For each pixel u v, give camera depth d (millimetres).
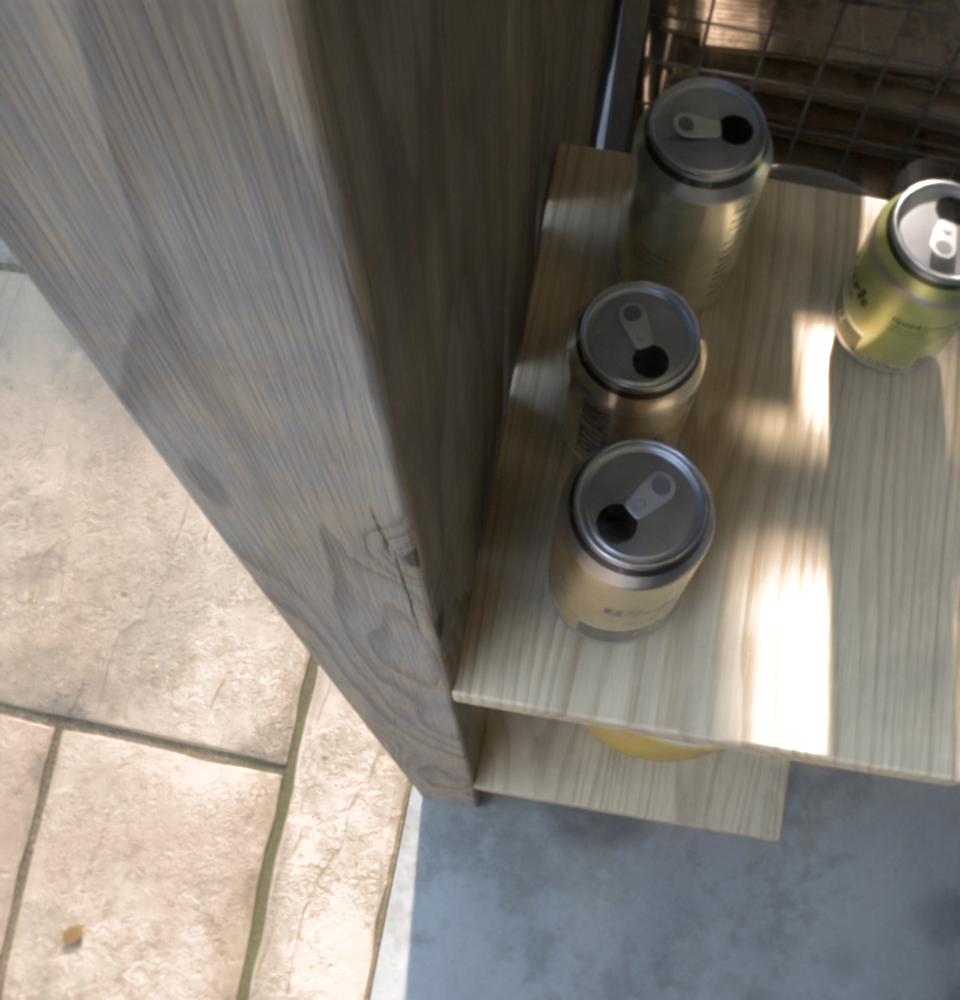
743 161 574
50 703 1568
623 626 598
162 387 282
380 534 369
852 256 721
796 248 722
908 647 653
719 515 675
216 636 1593
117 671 1580
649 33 1726
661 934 1482
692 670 651
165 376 275
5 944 1483
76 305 245
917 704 645
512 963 1473
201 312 238
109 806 1530
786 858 1507
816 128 1423
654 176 582
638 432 610
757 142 577
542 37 535
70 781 1538
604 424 609
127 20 152
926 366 700
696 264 638
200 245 210
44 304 1733
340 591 456
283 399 275
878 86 1346
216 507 376
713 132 576
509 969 1471
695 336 584
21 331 1722
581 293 714
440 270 313
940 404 694
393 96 211
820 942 1477
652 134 574
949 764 635
